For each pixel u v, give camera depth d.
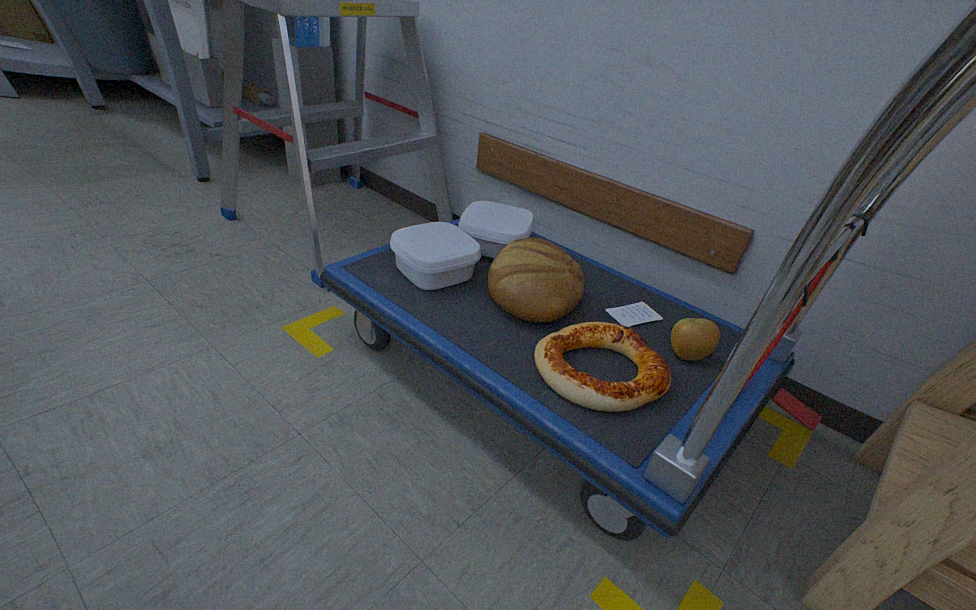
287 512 0.748
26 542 0.699
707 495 0.842
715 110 0.929
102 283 1.152
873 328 0.894
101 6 1.788
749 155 0.919
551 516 0.782
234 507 0.747
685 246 1.039
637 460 0.662
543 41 1.106
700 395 0.777
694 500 0.642
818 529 0.815
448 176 1.453
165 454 0.809
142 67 1.916
